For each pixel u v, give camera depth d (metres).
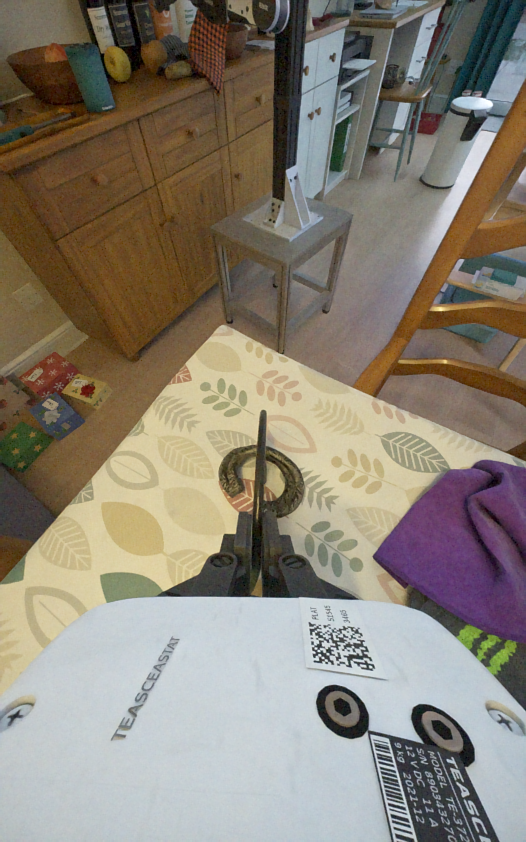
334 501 0.276
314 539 0.260
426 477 0.284
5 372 1.263
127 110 0.833
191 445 0.309
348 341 1.435
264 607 0.071
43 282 1.188
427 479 0.283
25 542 0.333
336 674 0.051
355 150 2.183
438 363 0.558
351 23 1.738
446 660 0.057
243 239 1.065
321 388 0.339
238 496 0.281
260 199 1.215
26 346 1.297
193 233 1.281
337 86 1.668
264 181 1.507
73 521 0.272
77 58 0.728
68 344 1.441
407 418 0.318
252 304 1.596
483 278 1.090
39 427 1.239
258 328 1.500
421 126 2.729
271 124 1.348
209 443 0.310
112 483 0.290
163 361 1.406
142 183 0.985
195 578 0.102
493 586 0.210
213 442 0.310
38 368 1.288
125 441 0.316
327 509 0.273
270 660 0.054
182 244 1.253
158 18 1.036
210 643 0.058
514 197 0.984
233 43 1.047
